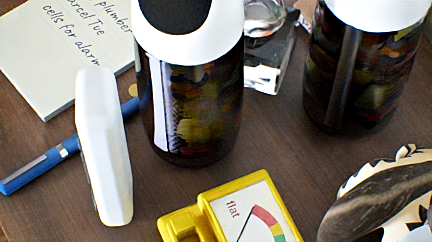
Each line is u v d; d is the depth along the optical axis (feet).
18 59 2.495
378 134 2.409
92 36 2.534
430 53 2.537
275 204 2.213
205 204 2.215
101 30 2.544
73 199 2.314
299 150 2.385
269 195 2.225
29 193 2.323
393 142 2.397
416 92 2.474
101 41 2.525
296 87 2.482
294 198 2.316
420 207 2.056
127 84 2.486
